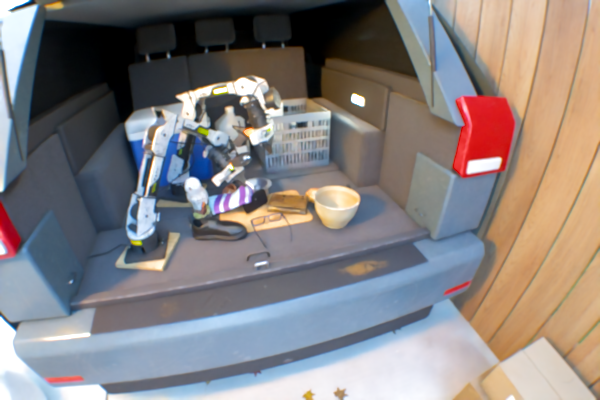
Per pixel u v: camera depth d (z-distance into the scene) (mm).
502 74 892
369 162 1237
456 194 871
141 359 720
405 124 1033
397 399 1026
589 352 658
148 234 872
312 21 1801
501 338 1066
